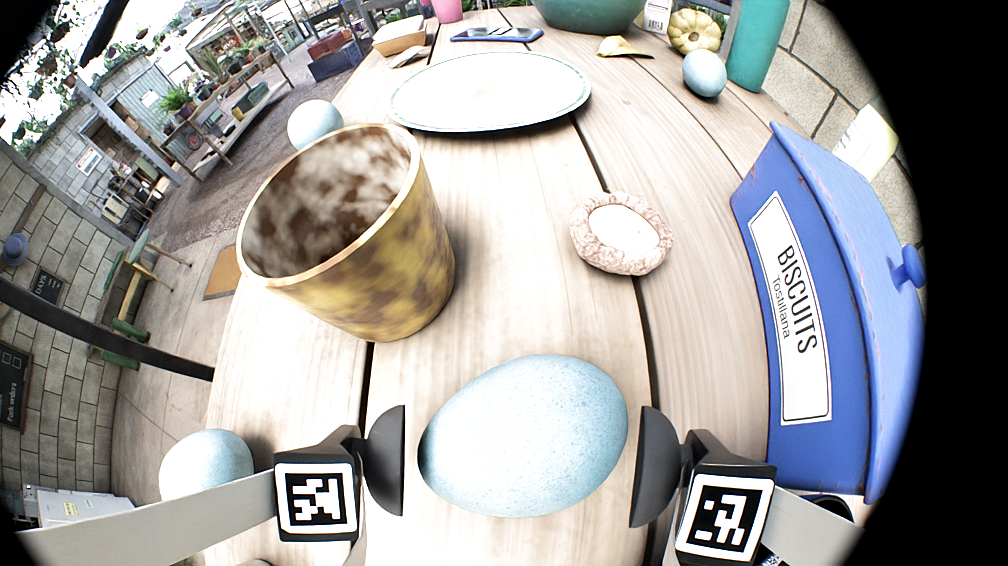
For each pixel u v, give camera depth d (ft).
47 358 2.370
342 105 1.023
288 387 0.499
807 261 0.188
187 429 3.362
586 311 0.426
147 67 6.798
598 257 0.401
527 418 0.219
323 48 7.465
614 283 0.431
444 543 0.323
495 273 0.496
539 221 0.519
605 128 0.593
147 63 6.666
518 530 0.310
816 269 0.167
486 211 0.560
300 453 0.171
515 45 0.980
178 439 3.325
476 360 0.440
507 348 0.436
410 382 0.451
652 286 0.407
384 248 0.272
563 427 0.206
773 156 0.234
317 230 0.485
